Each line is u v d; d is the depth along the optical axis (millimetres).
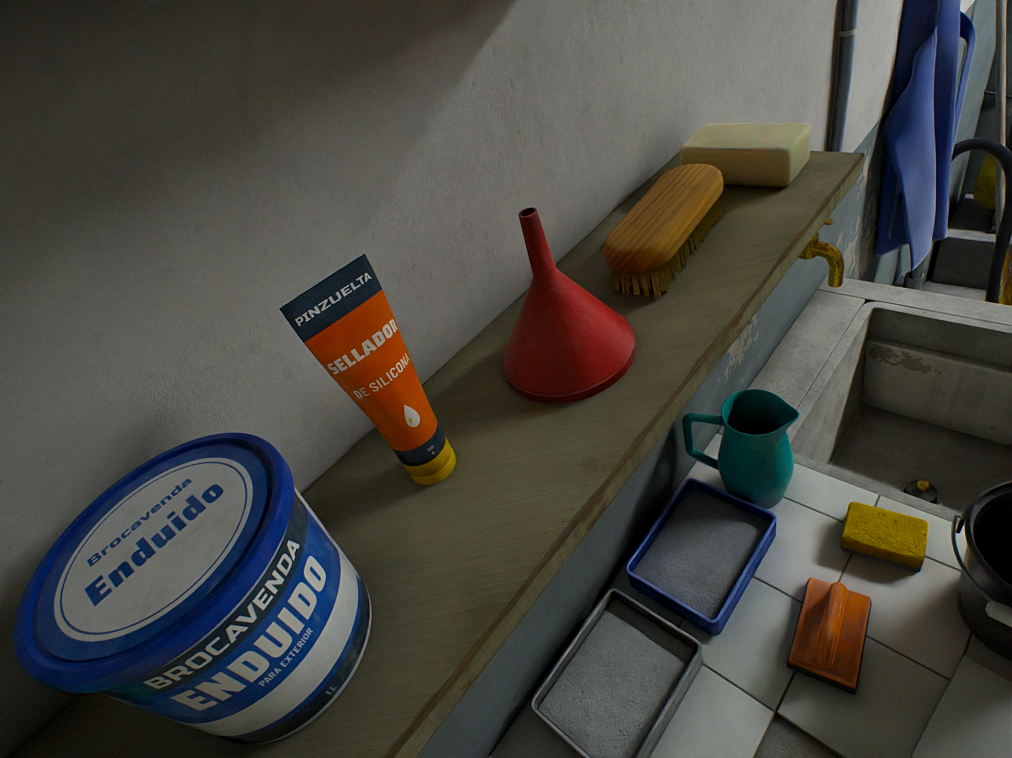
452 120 439
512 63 466
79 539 280
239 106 330
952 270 2294
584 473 373
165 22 295
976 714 656
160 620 230
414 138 420
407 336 467
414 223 441
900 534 798
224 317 358
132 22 285
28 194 275
